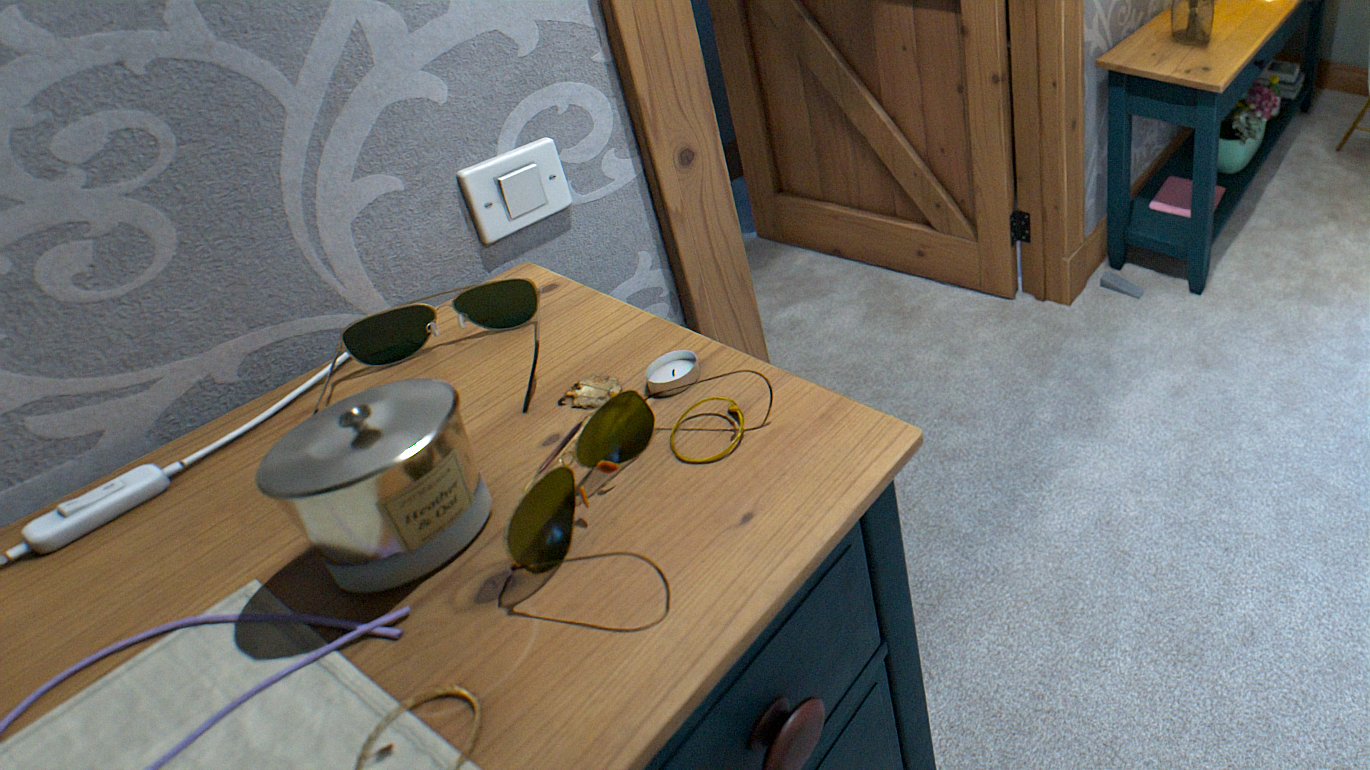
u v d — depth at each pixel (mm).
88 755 419
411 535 496
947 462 1669
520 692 454
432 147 737
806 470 597
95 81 547
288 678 455
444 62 733
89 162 551
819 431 630
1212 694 1283
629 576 518
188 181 597
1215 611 1405
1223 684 1297
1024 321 2077
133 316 584
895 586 676
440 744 429
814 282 2189
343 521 470
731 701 516
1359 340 2060
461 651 473
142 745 424
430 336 688
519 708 447
